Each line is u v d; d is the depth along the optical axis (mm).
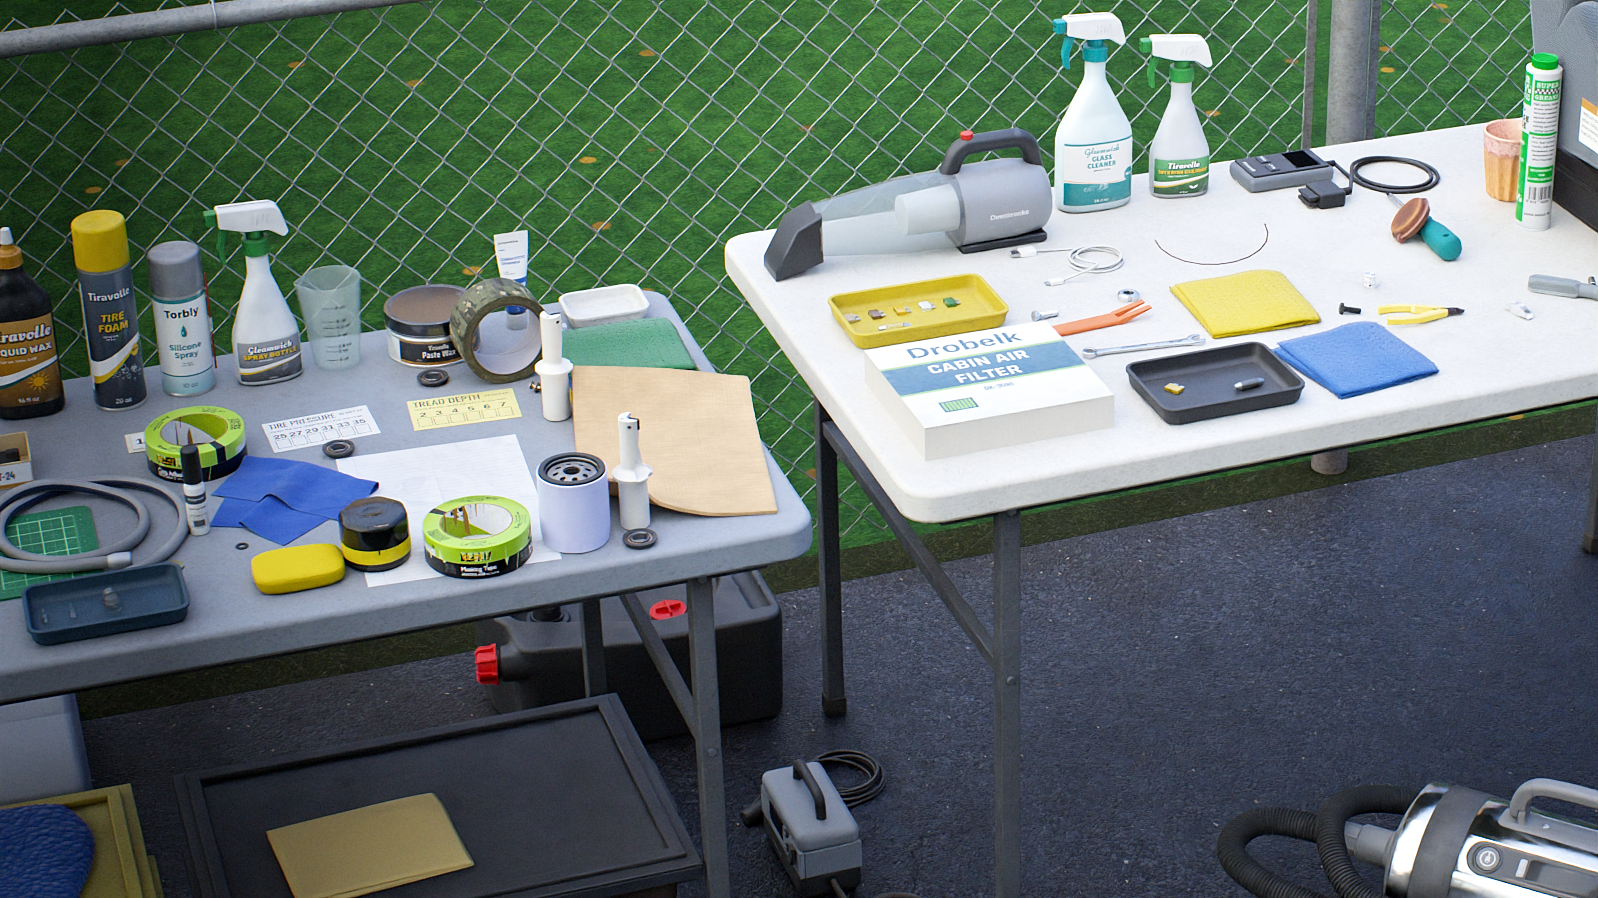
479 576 3118
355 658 4340
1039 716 4268
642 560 3181
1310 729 4257
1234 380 3591
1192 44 4021
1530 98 3959
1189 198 4096
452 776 3540
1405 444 5063
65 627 2952
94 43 3842
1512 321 3770
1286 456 3510
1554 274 3903
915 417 3402
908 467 3379
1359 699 4332
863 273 3847
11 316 3349
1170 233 3988
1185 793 4102
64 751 3828
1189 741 4221
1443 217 4061
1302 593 4602
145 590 3061
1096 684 4350
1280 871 3941
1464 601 4591
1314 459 4964
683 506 3255
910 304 3758
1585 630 4520
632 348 3531
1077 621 4509
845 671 4360
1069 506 4837
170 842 3889
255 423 3420
